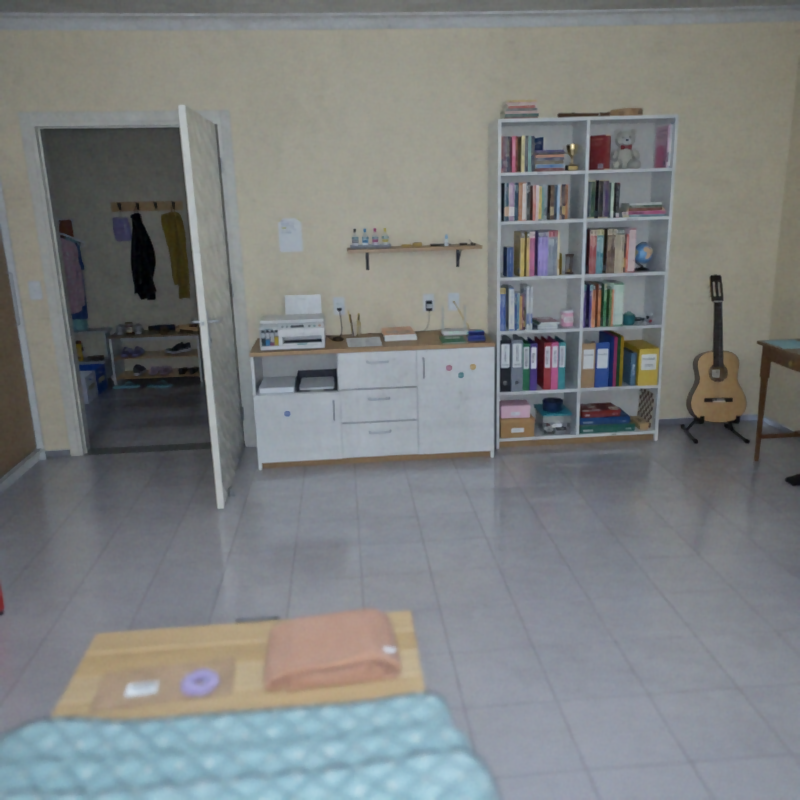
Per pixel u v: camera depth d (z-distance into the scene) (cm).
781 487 430.4
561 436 507.4
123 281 717.0
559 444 511.7
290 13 451.8
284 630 208.6
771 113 497.8
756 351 538.8
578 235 483.9
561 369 496.5
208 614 315.1
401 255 500.4
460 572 343.6
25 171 468.2
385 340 481.9
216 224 448.1
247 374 510.9
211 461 497.3
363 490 441.5
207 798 140.6
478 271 507.4
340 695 189.7
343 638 202.5
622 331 524.7
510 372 494.5
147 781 147.2
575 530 382.7
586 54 478.6
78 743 158.0
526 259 478.1
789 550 357.0
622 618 304.1
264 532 390.1
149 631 220.2
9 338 474.3
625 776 223.5
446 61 472.6
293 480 460.0
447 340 474.5
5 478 454.0
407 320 511.7
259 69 464.7
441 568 347.7
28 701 264.6
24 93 457.3
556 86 481.9
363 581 338.0
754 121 498.1
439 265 504.2
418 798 137.1
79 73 457.0
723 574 336.4
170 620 311.6
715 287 511.8
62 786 145.8
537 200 469.2
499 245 471.3
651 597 319.0
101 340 729.2
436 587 331.2
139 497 440.8
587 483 443.0
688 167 501.9
